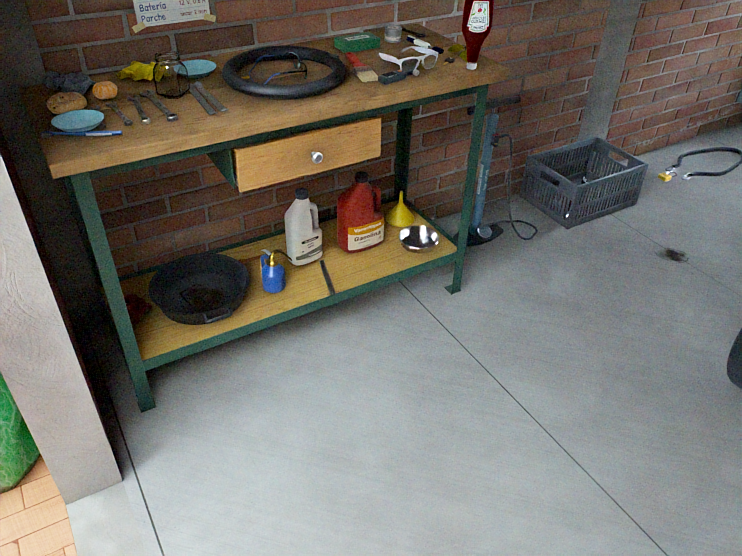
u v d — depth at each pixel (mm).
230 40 1937
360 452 1860
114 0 1717
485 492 1766
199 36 1883
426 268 2283
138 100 1644
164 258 2241
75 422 1569
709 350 2232
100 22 1729
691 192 3101
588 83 2881
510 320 2332
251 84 1671
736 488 1794
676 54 3092
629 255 2672
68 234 2012
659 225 2861
